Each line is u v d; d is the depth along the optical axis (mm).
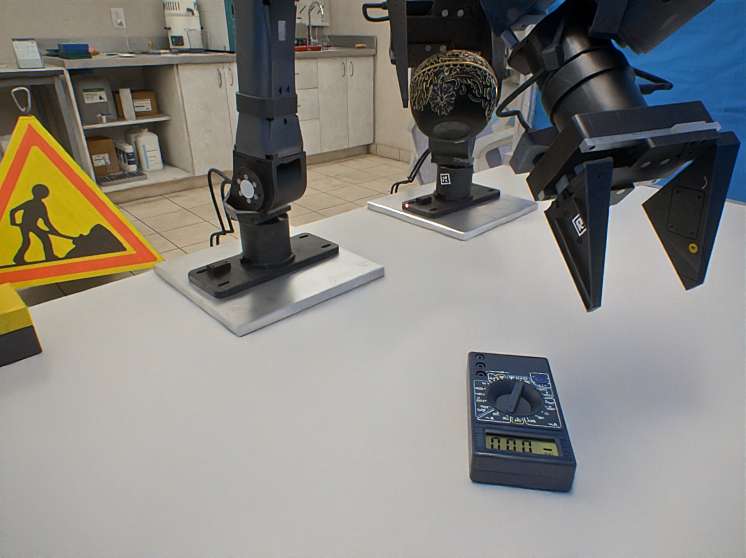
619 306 584
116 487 356
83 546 316
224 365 483
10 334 476
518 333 533
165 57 3209
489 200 893
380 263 689
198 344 514
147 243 2181
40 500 346
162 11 3694
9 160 1971
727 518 334
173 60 3246
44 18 3255
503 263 689
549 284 634
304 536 322
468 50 528
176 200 3491
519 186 1018
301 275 625
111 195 3379
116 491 353
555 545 316
